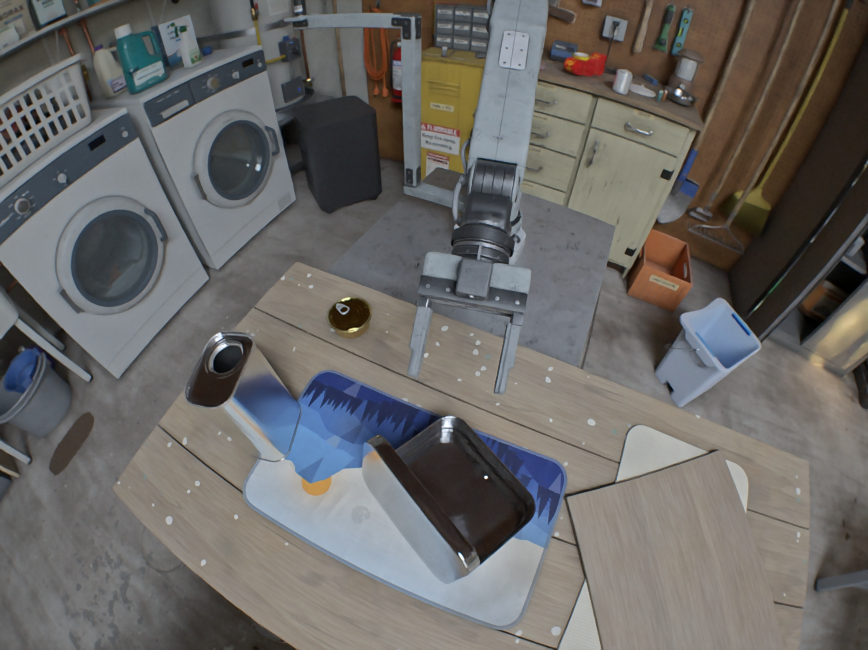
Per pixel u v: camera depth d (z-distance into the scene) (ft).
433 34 5.300
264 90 4.946
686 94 3.836
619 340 5.090
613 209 4.920
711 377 3.732
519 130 1.231
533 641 1.081
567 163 4.737
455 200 1.302
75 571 2.808
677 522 1.254
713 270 6.163
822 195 3.376
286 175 6.359
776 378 4.679
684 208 5.577
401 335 1.843
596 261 2.874
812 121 3.423
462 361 1.760
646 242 5.910
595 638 1.027
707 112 4.227
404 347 1.801
